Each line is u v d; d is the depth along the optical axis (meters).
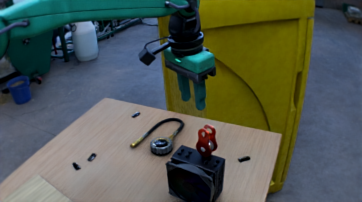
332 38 4.623
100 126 1.048
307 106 2.634
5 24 0.311
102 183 0.786
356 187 1.624
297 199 1.649
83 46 3.918
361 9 6.885
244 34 1.095
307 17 1.137
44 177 0.805
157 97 2.960
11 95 3.218
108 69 3.714
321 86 2.987
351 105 2.585
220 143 0.924
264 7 1.046
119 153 0.905
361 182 1.652
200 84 0.556
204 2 0.961
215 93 1.209
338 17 6.317
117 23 5.371
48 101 3.020
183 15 0.480
